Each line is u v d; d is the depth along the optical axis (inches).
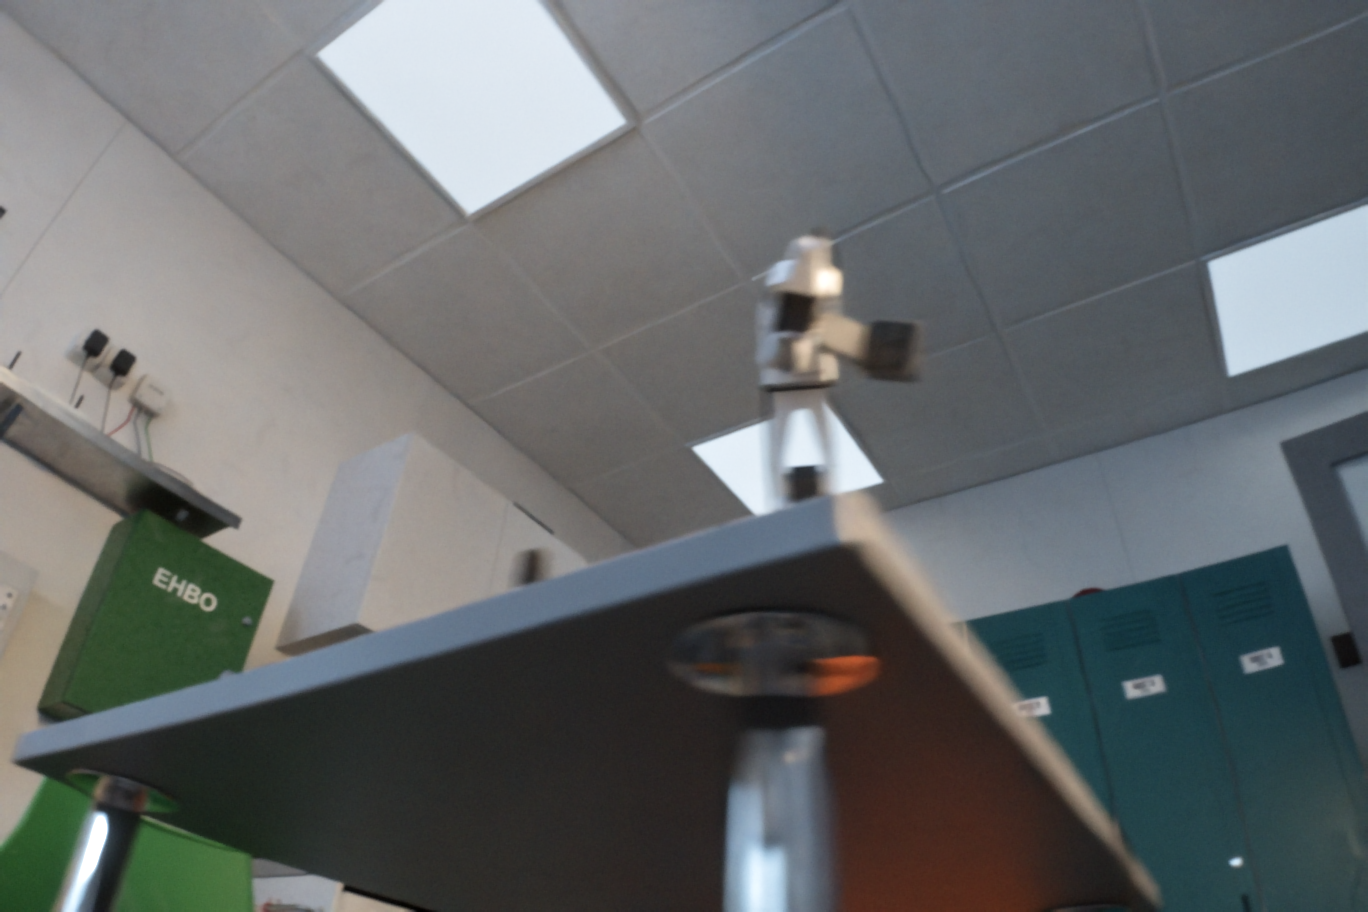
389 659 16.56
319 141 92.13
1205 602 89.04
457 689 17.06
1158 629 90.37
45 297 77.16
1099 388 116.33
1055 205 94.05
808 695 14.04
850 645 14.36
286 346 101.01
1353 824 70.67
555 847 26.63
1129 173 90.28
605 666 15.91
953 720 17.08
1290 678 80.22
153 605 72.78
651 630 14.66
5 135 76.96
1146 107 84.11
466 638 15.64
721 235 99.18
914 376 25.50
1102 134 86.94
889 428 124.91
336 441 103.13
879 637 14.42
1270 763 77.30
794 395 28.40
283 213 99.86
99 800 24.06
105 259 83.90
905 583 13.57
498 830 25.36
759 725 13.64
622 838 25.41
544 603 14.99
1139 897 30.20
